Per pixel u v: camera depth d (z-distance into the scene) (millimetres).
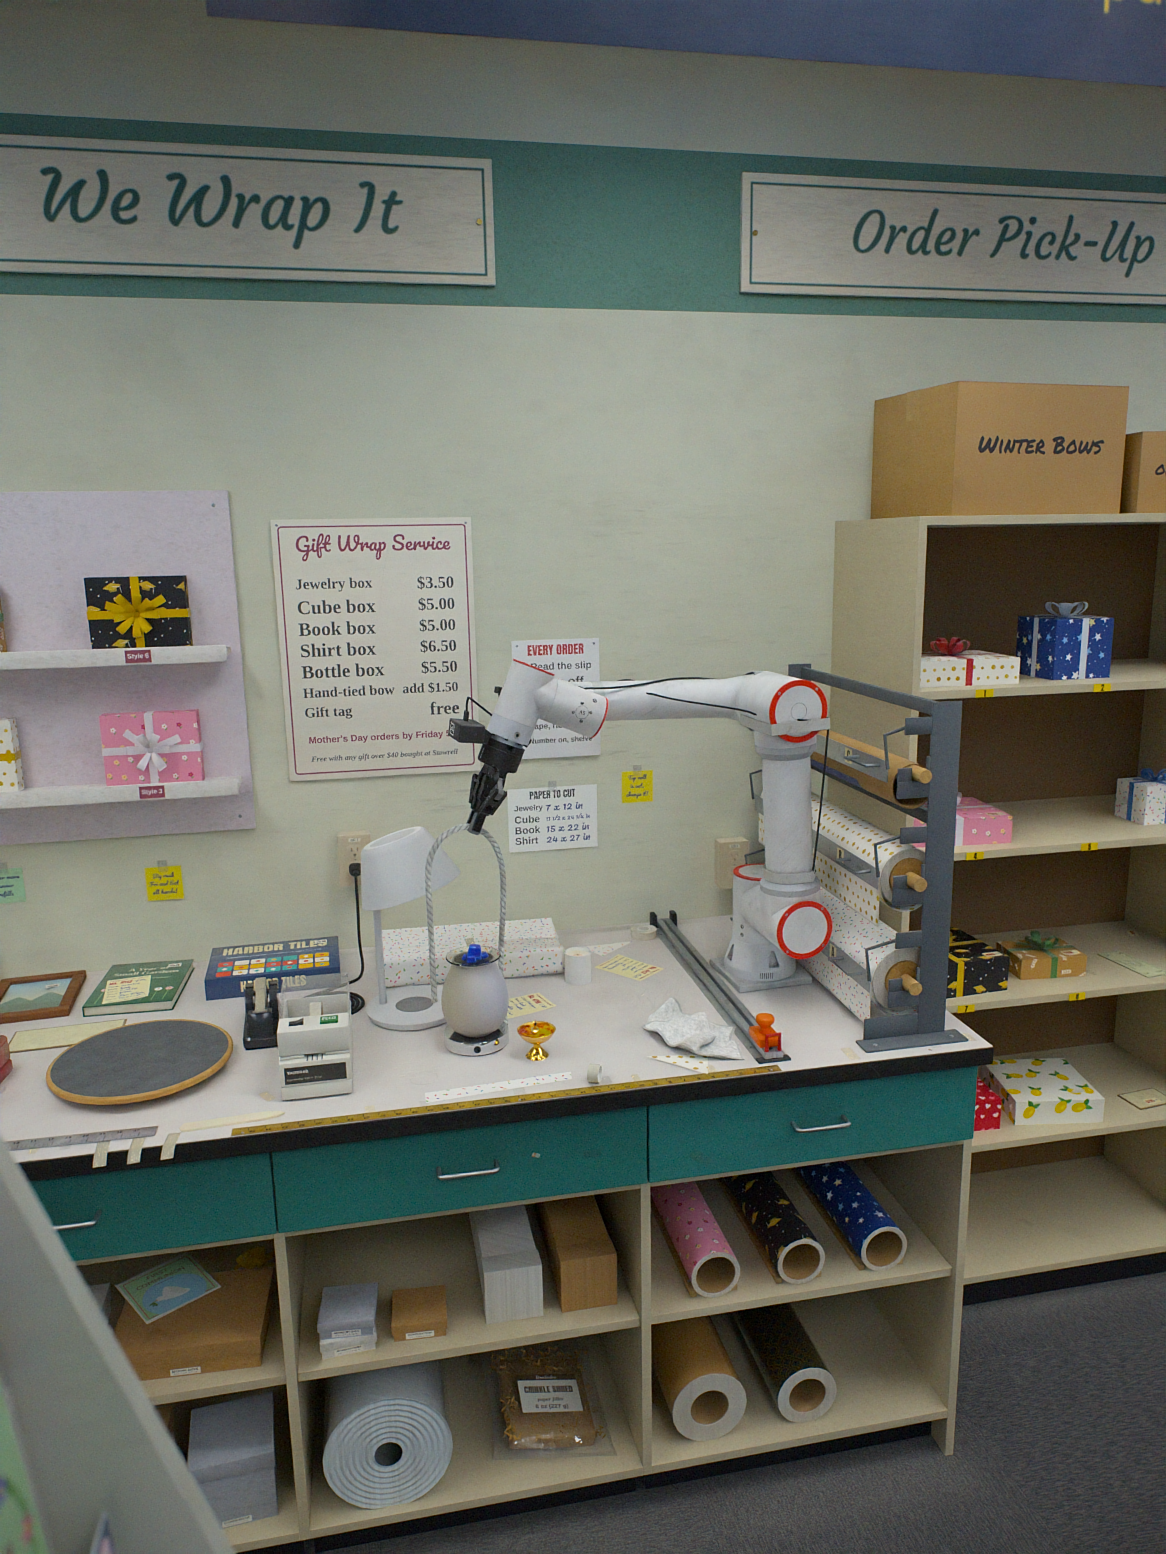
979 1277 2556
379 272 2214
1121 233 2516
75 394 2157
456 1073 1890
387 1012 2106
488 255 2249
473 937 2380
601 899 2597
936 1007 1994
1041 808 2681
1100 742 2778
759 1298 2034
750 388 2426
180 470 2224
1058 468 2245
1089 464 2266
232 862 2403
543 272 2289
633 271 2326
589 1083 1847
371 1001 2160
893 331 2466
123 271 2121
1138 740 2799
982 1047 1953
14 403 2139
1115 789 2815
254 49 2102
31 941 2349
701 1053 1926
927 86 2373
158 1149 1677
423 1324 1937
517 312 2295
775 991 2211
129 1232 1725
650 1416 2021
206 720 2320
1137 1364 2417
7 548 2177
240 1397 2228
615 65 2238
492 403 2321
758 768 2612
